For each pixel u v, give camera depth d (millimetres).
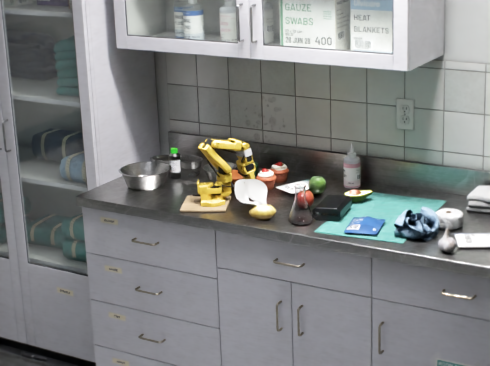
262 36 3787
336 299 3593
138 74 4380
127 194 4046
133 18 4066
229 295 3826
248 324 3818
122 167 4155
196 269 3872
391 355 3541
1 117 4412
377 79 3957
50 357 4808
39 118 4312
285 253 3649
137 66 4367
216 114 4376
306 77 4110
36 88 4276
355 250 3470
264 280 3727
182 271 3910
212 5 3866
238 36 3798
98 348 4246
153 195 4023
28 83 4291
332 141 4129
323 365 3696
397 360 3534
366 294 3526
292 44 3740
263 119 4265
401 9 3486
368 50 3595
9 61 4311
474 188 3859
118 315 4138
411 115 3922
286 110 4198
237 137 4354
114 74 4246
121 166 4361
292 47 3740
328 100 4089
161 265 3953
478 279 3299
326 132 4132
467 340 3378
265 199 3849
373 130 4025
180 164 4331
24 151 4407
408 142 3963
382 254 3422
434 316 3416
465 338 3380
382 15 3534
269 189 4029
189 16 3931
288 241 3597
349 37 3618
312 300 3645
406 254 3376
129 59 4316
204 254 3833
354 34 3606
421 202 3829
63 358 4766
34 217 4483
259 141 4304
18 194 4485
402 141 3975
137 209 3904
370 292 3515
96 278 4145
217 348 3924
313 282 3622
